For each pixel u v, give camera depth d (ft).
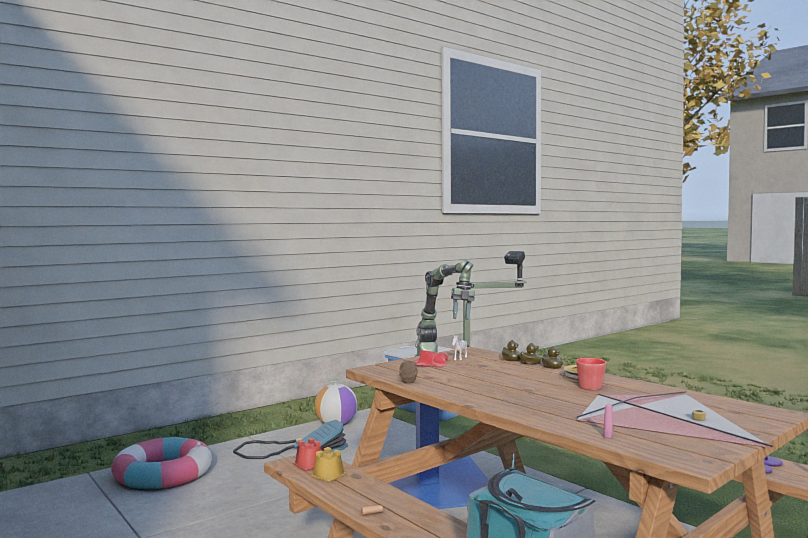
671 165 27.162
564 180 22.300
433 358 8.753
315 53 15.569
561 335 22.616
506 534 4.854
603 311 24.277
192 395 13.991
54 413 12.177
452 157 18.562
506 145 20.050
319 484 7.118
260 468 11.260
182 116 13.533
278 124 15.025
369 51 16.621
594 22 23.049
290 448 12.171
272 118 14.924
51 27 11.786
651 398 6.924
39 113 11.758
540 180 21.254
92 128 12.375
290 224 15.388
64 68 11.980
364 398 15.721
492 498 5.021
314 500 6.855
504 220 20.335
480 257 19.700
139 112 12.947
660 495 5.197
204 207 13.977
